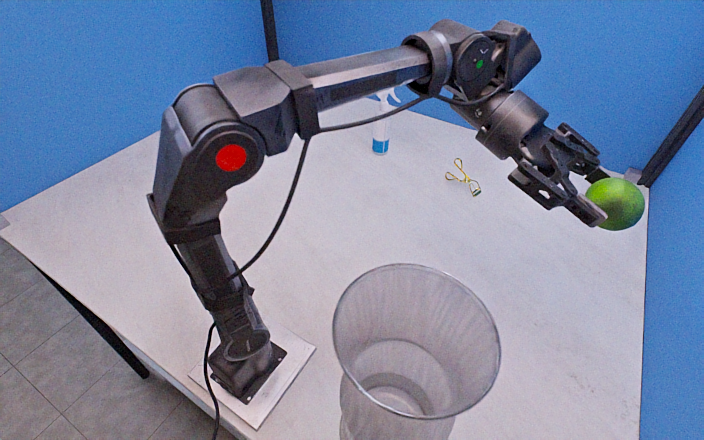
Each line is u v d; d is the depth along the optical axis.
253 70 0.325
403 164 0.984
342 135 1.084
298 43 1.278
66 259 0.734
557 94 0.937
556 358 0.601
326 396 0.553
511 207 0.866
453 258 0.751
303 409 0.540
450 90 0.440
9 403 1.322
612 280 0.717
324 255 0.752
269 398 0.541
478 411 0.541
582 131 0.957
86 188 0.893
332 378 0.573
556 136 0.429
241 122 0.286
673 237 0.682
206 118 0.279
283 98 0.288
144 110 1.024
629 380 0.577
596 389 0.567
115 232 0.789
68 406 1.317
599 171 0.435
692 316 0.521
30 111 0.802
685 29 0.742
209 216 0.328
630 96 0.857
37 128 0.825
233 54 1.214
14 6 0.717
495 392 0.561
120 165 0.961
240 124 0.278
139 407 1.318
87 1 0.815
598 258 0.757
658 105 0.839
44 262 0.728
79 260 0.733
